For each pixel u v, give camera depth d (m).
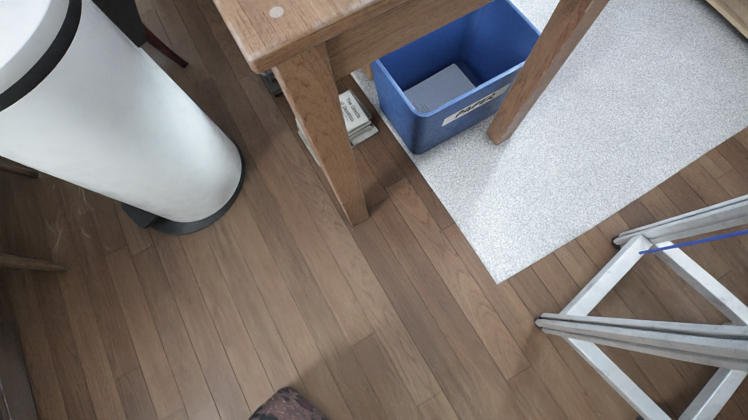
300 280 1.013
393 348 0.942
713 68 1.136
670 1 1.228
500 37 0.980
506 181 1.060
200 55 1.287
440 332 0.947
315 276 1.013
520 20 0.886
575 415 0.866
